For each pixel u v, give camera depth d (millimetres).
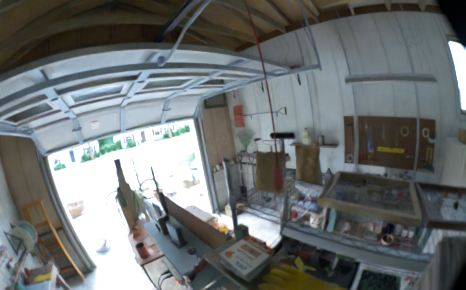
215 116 3515
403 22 559
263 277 378
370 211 342
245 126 3484
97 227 3481
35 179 1562
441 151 650
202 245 943
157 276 1131
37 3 576
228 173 661
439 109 579
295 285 314
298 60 2144
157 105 2431
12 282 478
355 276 474
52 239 1569
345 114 1849
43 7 728
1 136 1086
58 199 1795
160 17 1490
